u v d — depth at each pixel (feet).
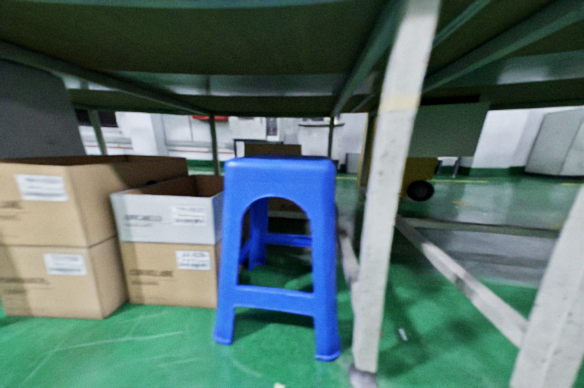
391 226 1.196
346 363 1.670
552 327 1.254
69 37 1.923
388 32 1.315
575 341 1.230
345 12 1.334
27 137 2.443
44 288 2.055
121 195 1.911
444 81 2.374
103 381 1.599
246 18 1.409
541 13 1.425
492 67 2.415
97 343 1.865
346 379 1.572
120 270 2.179
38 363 1.752
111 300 2.128
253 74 2.467
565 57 2.274
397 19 1.033
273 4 1.062
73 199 1.766
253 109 5.012
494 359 1.800
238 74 2.492
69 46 2.113
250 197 1.532
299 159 1.719
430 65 2.243
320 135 10.521
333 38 1.630
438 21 1.474
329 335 1.653
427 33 0.952
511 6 1.382
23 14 1.642
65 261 1.936
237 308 2.140
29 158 2.225
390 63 1.063
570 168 9.891
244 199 1.543
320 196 1.451
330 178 1.447
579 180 9.888
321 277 1.566
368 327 1.396
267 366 1.636
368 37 1.627
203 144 13.194
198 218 1.884
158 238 1.992
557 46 2.001
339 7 1.289
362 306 1.366
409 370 1.658
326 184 1.440
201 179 3.129
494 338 1.977
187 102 4.522
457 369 1.699
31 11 1.590
